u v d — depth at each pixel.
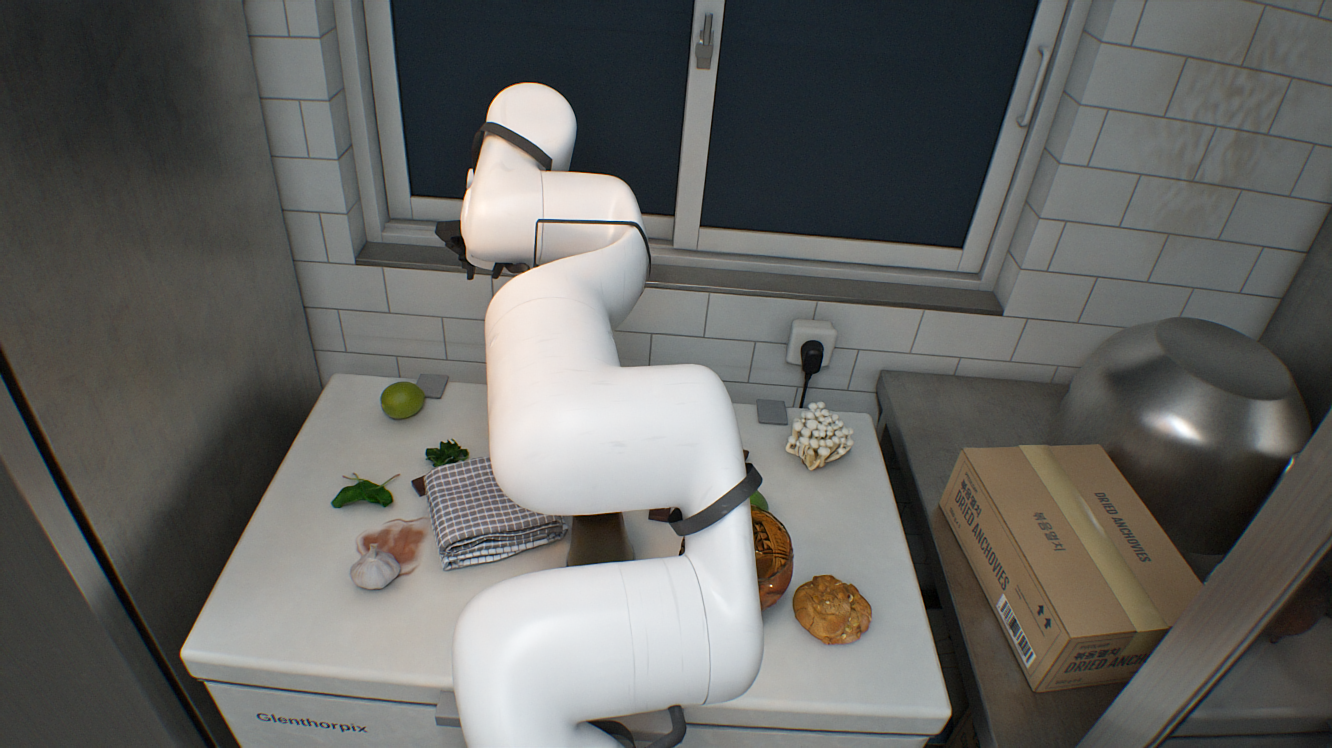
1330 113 1.183
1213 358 1.193
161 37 0.927
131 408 0.946
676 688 0.422
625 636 0.413
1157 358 1.196
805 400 1.588
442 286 1.447
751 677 0.434
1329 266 1.286
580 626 0.411
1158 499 1.182
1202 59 1.149
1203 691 0.671
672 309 1.464
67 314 0.814
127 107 0.880
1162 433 1.151
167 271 1.002
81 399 0.848
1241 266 1.367
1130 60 1.158
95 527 0.885
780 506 1.220
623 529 1.038
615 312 0.562
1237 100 1.184
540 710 0.398
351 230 1.390
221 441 1.180
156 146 0.948
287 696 0.987
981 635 1.055
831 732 1.004
